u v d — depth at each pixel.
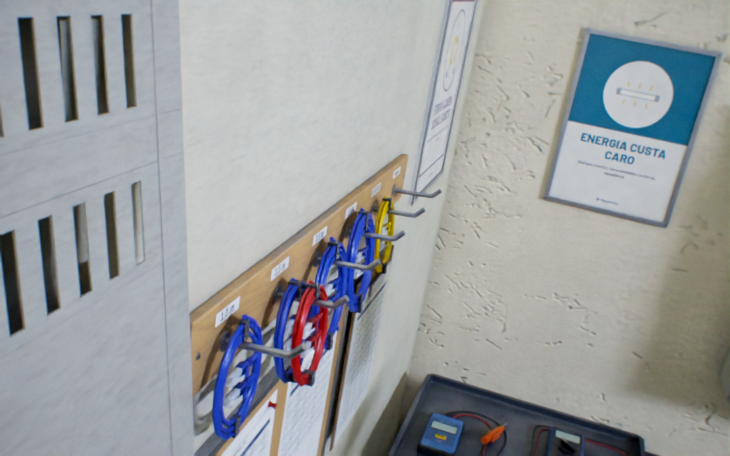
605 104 1.890
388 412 2.081
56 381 0.420
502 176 2.027
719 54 1.778
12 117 0.361
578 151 1.943
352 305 1.102
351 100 1.010
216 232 0.703
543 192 2.008
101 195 0.437
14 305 0.410
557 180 1.981
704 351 2.008
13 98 0.360
